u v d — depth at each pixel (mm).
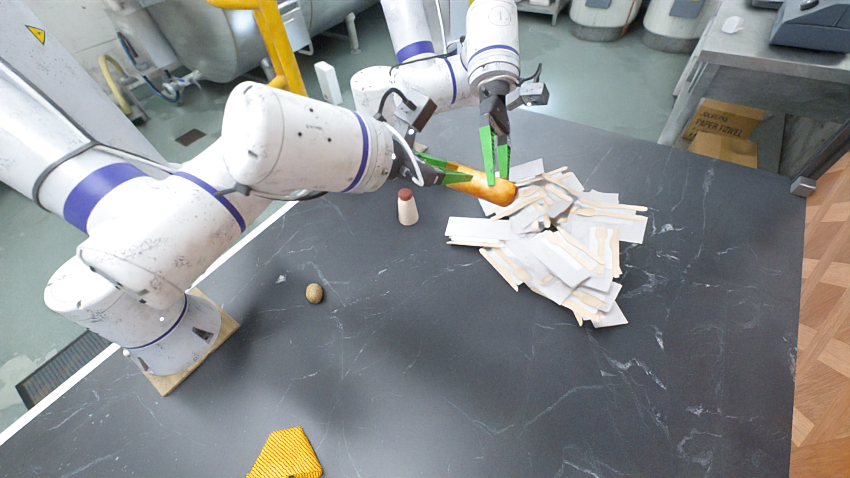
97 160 353
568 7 3693
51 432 753
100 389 805
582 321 801
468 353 778
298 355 813
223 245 400
